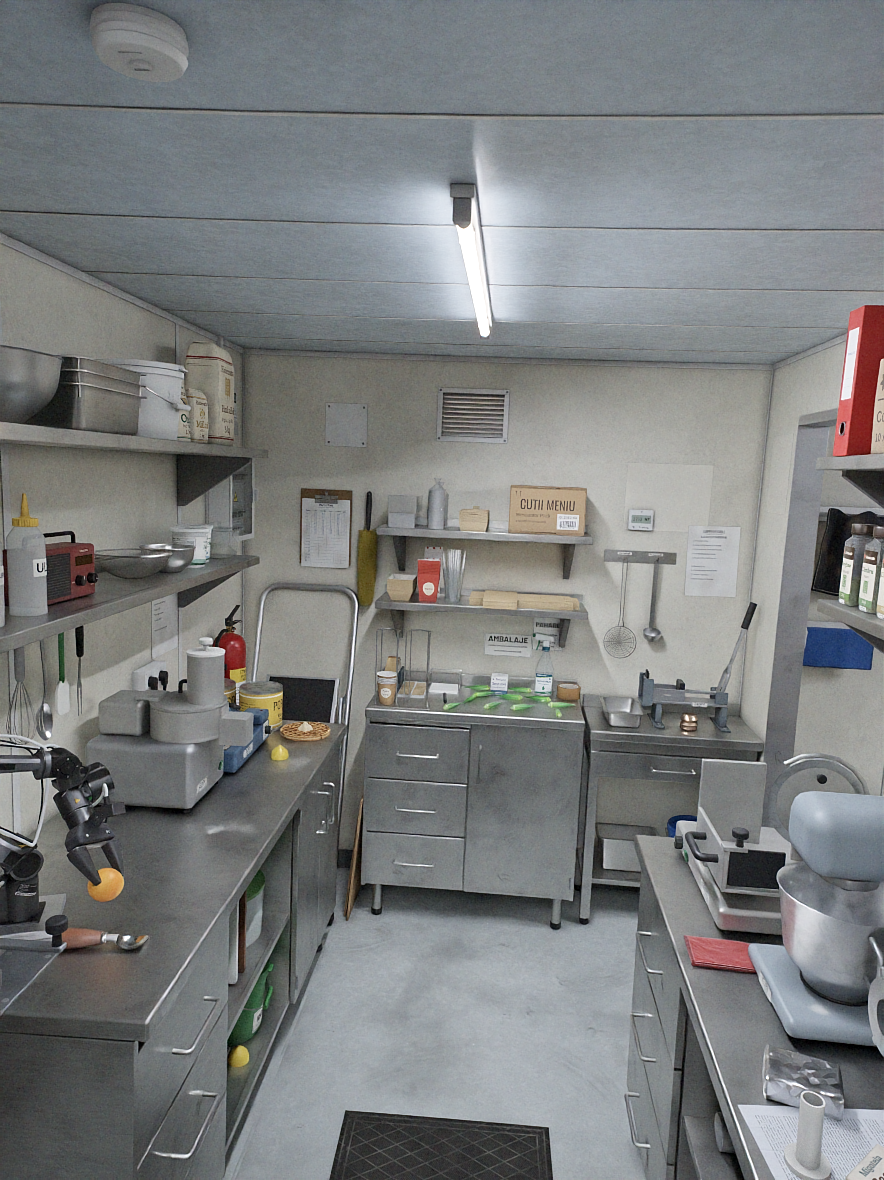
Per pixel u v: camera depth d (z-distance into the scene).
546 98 1.085
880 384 1.758
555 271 1.978
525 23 0.912
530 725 3.208
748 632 3.516
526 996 2.957
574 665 3.617
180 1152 1.698
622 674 3.606
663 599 3.545
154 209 1.639
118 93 1.134
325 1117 2.386
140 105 1.168
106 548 2.427
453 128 1.189
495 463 3.517
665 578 3.532
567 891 3.320
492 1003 2.911
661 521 3.498
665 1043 1.873
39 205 1.658
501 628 3.618
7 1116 1.476
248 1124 2.353
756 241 1.682
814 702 3.559
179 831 2.152
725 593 3.520
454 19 0.910
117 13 0.914
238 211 1.622
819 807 1.472
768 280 1.997
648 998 2.087
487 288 2.119
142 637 2.696
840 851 1.432
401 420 3.522
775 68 0.992
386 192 1.470
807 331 2.636
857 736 3.566
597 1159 2.285
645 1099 2.075
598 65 0.996
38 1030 1.448
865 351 1.820
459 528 3.436
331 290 2.295
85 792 1.748
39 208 1.678
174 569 2.438
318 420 3.549
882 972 1.225
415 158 1.307
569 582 3.566
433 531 3.289
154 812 2.262
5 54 1.047
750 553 3.490
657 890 1.949
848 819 1.439
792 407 3.123
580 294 2.214
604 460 3.481
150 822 2.200
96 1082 1.454
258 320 2.828
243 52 1.004
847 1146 1.236
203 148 1.310
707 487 3.464
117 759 2.239
